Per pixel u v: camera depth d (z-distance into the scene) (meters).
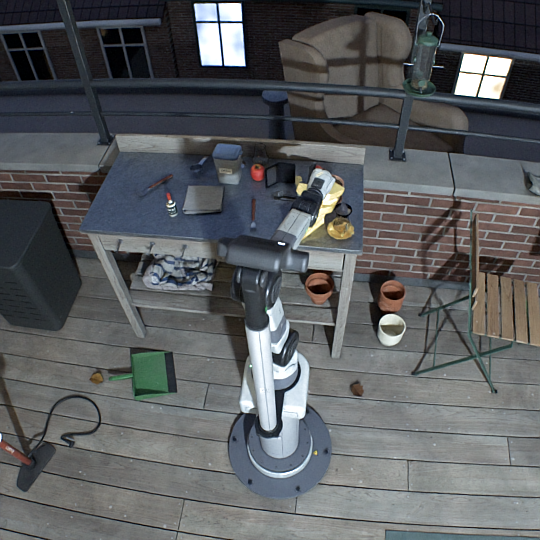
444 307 2.499
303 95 2.713
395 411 2.281
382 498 2.023
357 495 2.034
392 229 2.417
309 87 2.016
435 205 2.253
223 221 1.864
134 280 2.421
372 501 2.016
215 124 3.775
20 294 2.274
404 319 2.610
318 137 2.813
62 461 2.122
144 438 2.204
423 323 2.592
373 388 2.360
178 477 2.090
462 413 2.262
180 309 2.312
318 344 2.522
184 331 2.579
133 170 2.073
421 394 2.332
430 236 2.422
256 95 4.031
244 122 3.784
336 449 2.170
